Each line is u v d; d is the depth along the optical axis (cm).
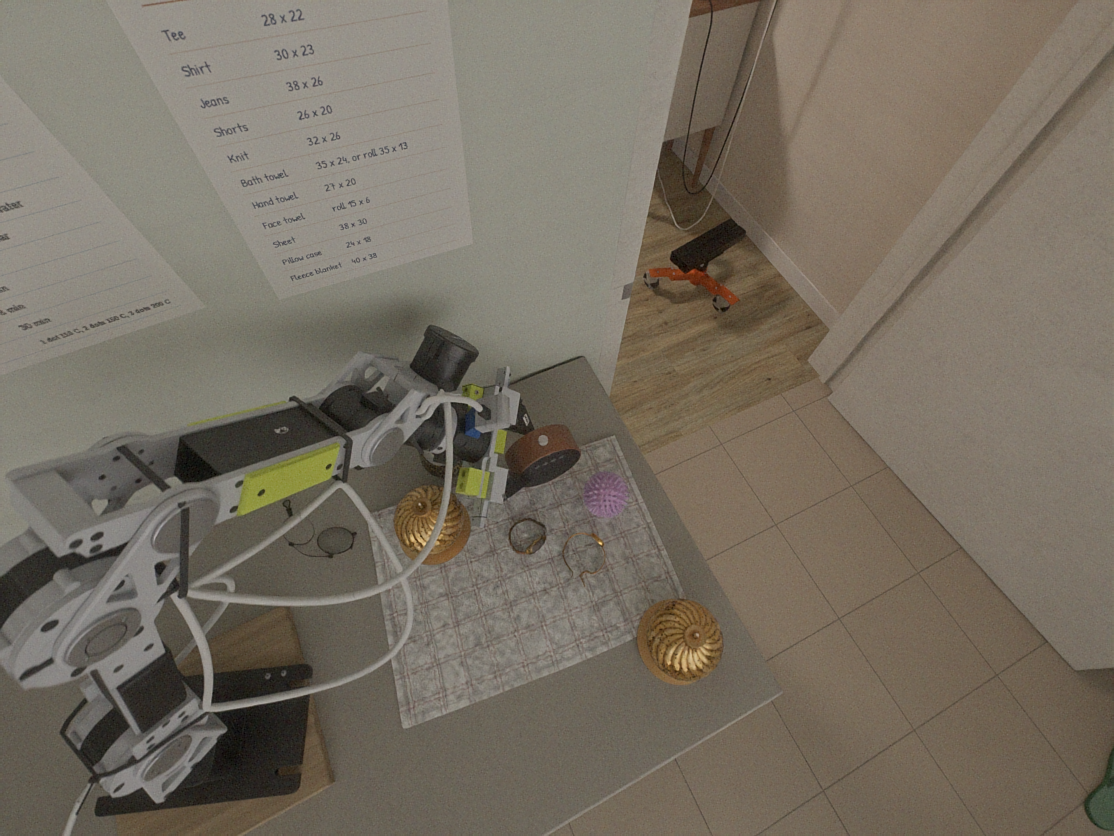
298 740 61.2
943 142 144.4
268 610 70.4
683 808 132.7
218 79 38.0
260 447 41.7
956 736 141.4
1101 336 111.2
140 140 39.0
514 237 62.9
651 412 186.4
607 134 56.8
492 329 75.2
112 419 58.5
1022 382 128.9
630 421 184.5
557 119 52.7
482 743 63.8
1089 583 135.0
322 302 58.2
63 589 32.1
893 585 159.8
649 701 66.3
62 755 62.4
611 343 93.1
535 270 69.2
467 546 74.6
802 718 142.7
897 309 155.6
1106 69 97.7
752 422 185.3
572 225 65.5
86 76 34.8
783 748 139.3
